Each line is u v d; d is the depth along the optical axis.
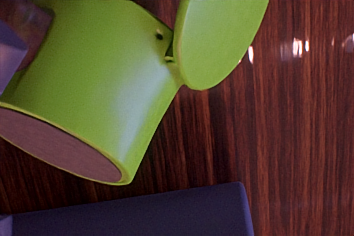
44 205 0.586
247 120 0.553
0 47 0.169
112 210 0.548
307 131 0.564
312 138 0.569
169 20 0.498
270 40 0.514
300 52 0.522
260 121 0.555
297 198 0.605
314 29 0.512
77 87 0.405
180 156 0.568
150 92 0.425
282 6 0.499
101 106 0.408
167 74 0.432
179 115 0.545
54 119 0.400
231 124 0.554
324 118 0.558
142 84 0.420
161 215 0.541
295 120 0.557
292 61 0.526
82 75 0.407
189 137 0.558
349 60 0.529
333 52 0.524
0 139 0.544
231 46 0.461
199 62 0.438
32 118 0.406
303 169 0.587
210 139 0.561
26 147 0.464
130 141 0.420
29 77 0.407
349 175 0.595
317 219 0.621
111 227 0.539
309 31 0.512
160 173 0.576
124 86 0.414
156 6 0.491
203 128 0.554
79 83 0.406
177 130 0.553
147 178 0.578
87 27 0.412
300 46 0.519
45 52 0.411
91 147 0.410
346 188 0.603
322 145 0.574
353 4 0.502
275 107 0.548
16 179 0.568
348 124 0.564
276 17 0.504
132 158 0.425
